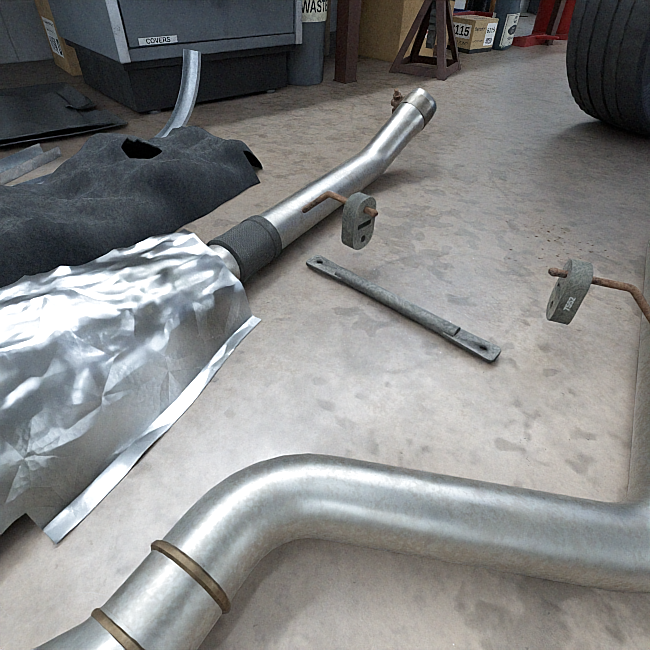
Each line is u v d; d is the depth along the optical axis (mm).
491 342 590
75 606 342
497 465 449
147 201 754
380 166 926
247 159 934
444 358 564
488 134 1264
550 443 471
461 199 927
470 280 699
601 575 325
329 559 375
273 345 572
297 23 1406
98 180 768
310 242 773
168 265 524
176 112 1123
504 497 344
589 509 344
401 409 499
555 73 1948
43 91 1361
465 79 1797
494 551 327
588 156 1152
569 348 586
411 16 1919
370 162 899
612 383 540
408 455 454
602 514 341
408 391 520
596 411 506
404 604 351
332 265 696
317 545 383
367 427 479
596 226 854
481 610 349
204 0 1193
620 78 1098
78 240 646
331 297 654
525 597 357
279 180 970
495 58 2176
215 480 426
